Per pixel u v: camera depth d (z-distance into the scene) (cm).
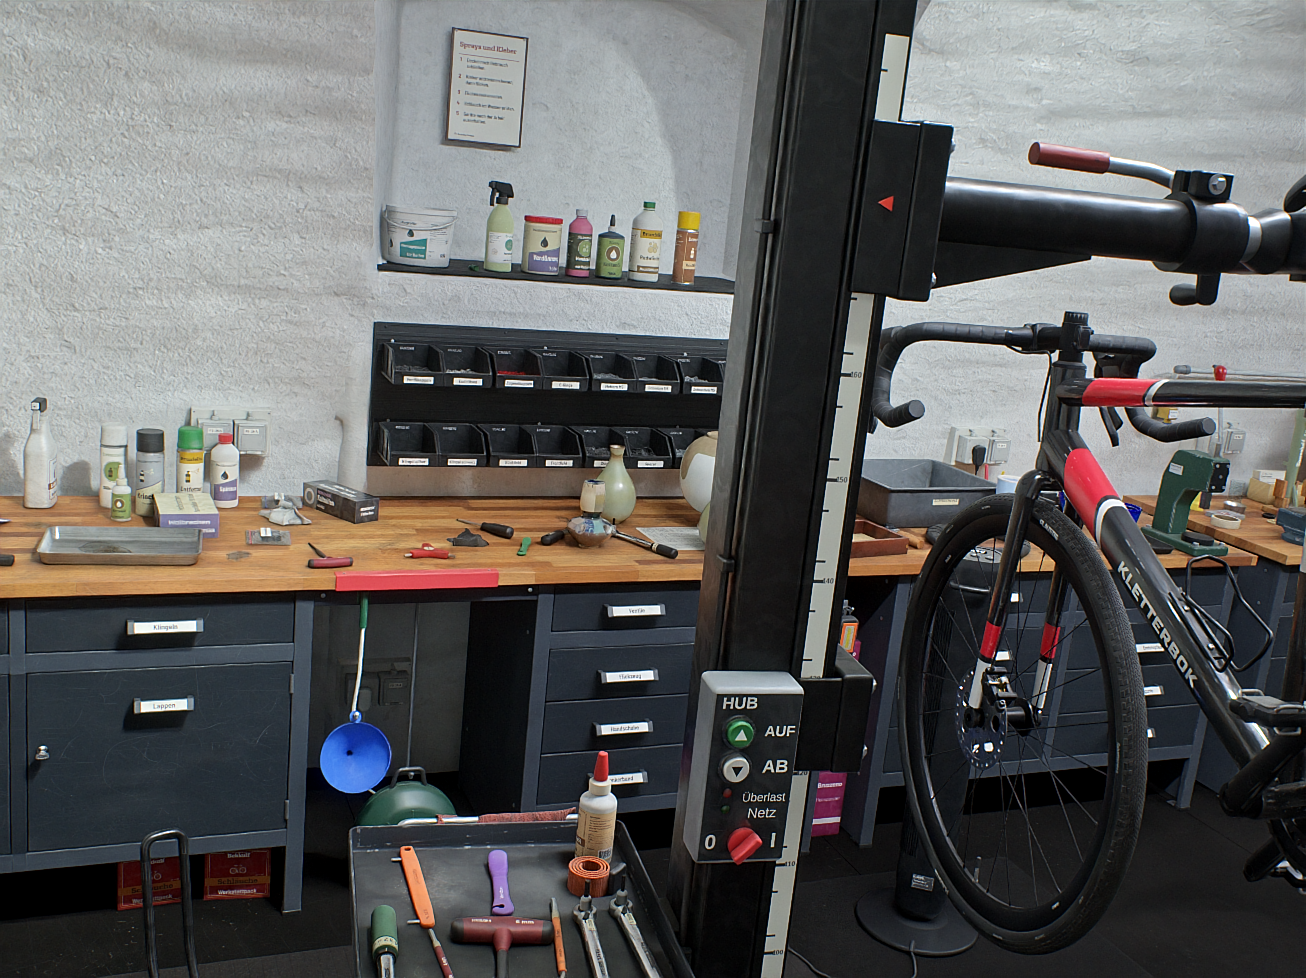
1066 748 391.7
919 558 355.9
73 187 305.3
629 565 322.8
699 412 392.6
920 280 121.5
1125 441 465.1
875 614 364.1
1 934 293.5
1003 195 126.4
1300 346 470.6
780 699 124.2
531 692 320.9
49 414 334.2
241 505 340.6
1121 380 179.1
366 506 335.5
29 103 290.4
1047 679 205.8
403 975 129.8
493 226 397.8
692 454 354.4
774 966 137.3
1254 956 336.6
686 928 137.0
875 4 115.3
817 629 128.8
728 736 123.0
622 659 328.3
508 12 384.0
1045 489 194.8
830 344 122.0
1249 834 405.0
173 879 310.9
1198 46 362.0
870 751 366.1
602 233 374.2
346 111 313.4
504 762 340.9
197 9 285.7
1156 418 457.7
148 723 288.3
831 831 377.7
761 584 126.2
